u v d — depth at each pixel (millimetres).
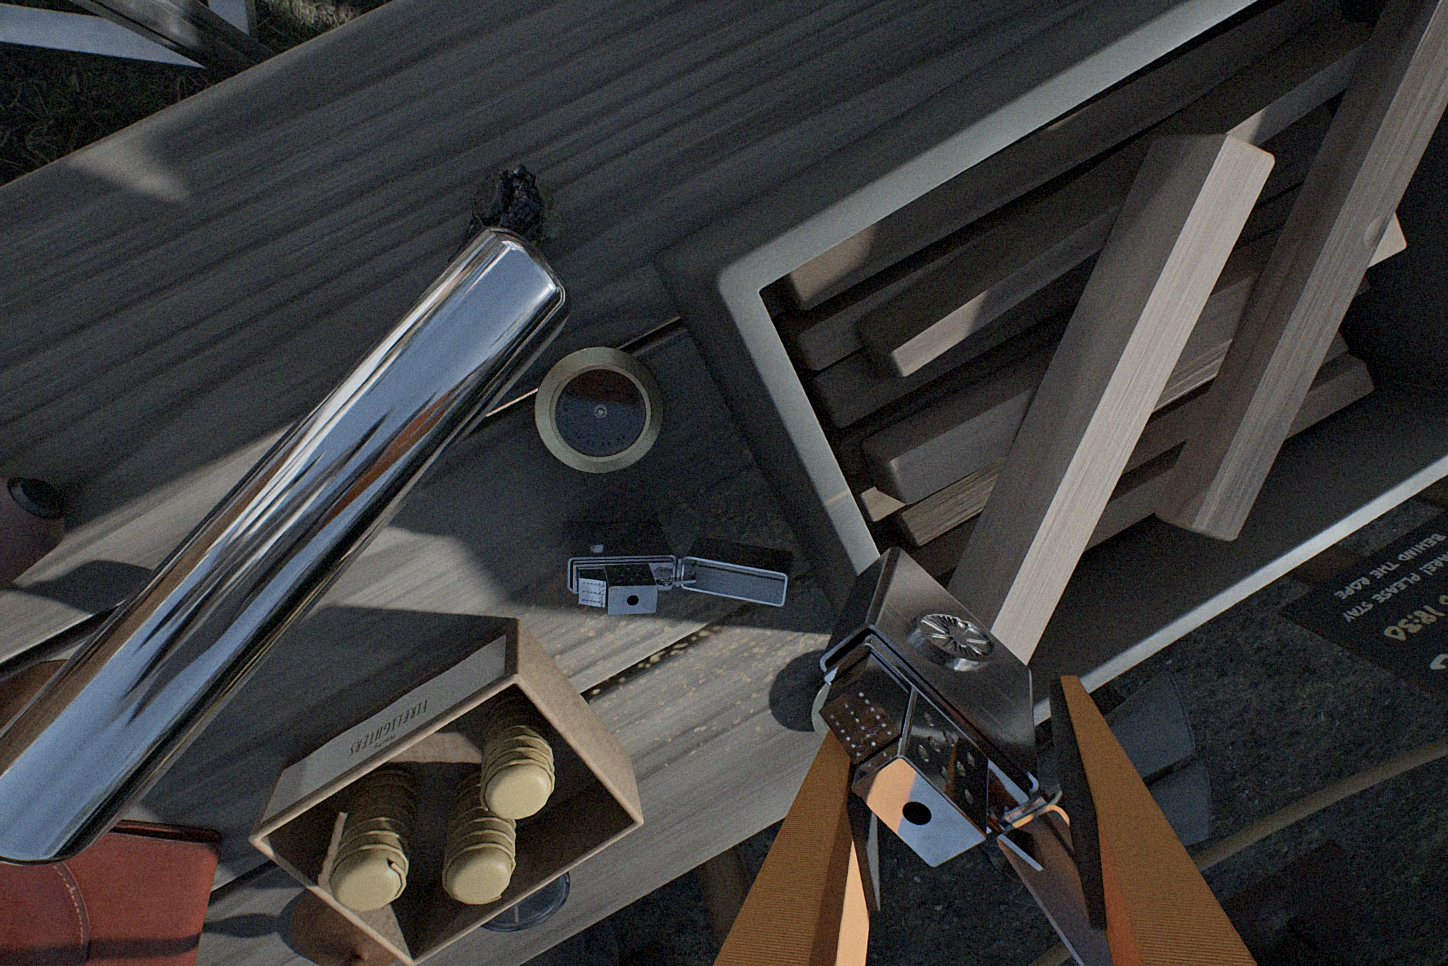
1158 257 200
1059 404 215
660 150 238
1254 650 1758
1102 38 182
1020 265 211
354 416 130
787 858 91
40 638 246
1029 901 1070
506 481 265
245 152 212
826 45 239
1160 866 79
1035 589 217
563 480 270
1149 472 278
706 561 253
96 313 217
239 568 124
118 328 220
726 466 284
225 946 307
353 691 280
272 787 268
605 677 306
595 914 352
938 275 221
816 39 238
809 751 348
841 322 224
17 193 203
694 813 344
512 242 138
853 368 231
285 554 127
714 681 320
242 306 225
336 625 269
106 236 211
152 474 236
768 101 241
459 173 227
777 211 200
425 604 275
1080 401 210
